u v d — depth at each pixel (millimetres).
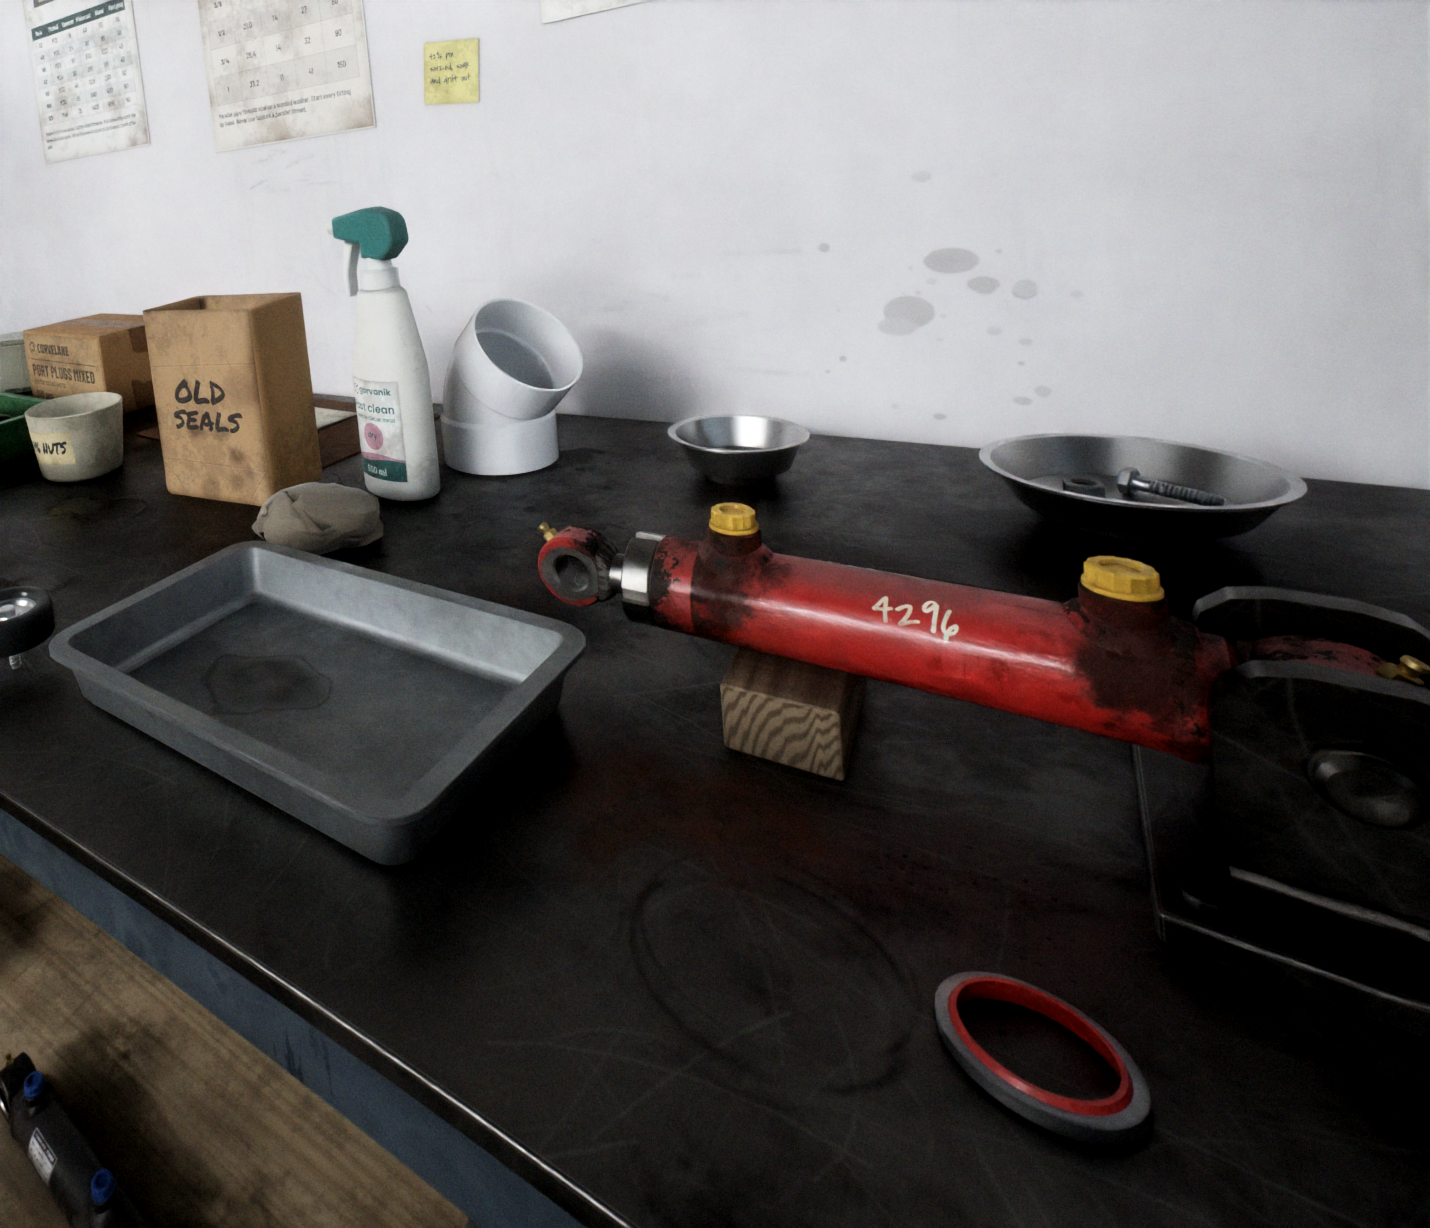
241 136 1358
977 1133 275
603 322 1041
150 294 1559
